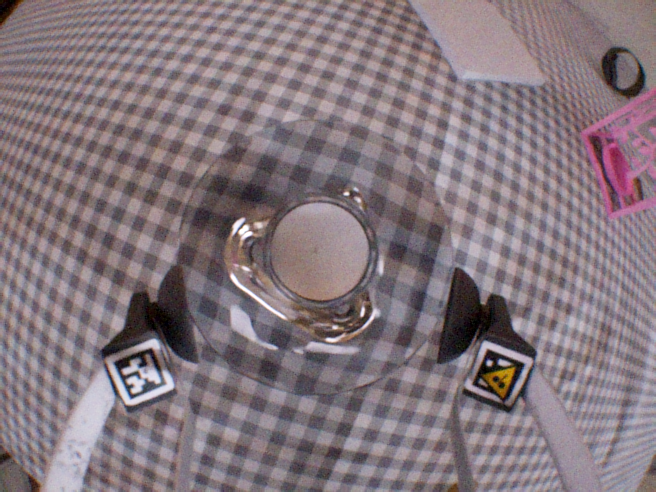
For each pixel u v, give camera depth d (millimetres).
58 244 127
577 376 157
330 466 131
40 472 96
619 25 250
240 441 128
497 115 174
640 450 165
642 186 204
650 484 463
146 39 150
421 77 169
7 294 115
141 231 135
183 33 154
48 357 116
